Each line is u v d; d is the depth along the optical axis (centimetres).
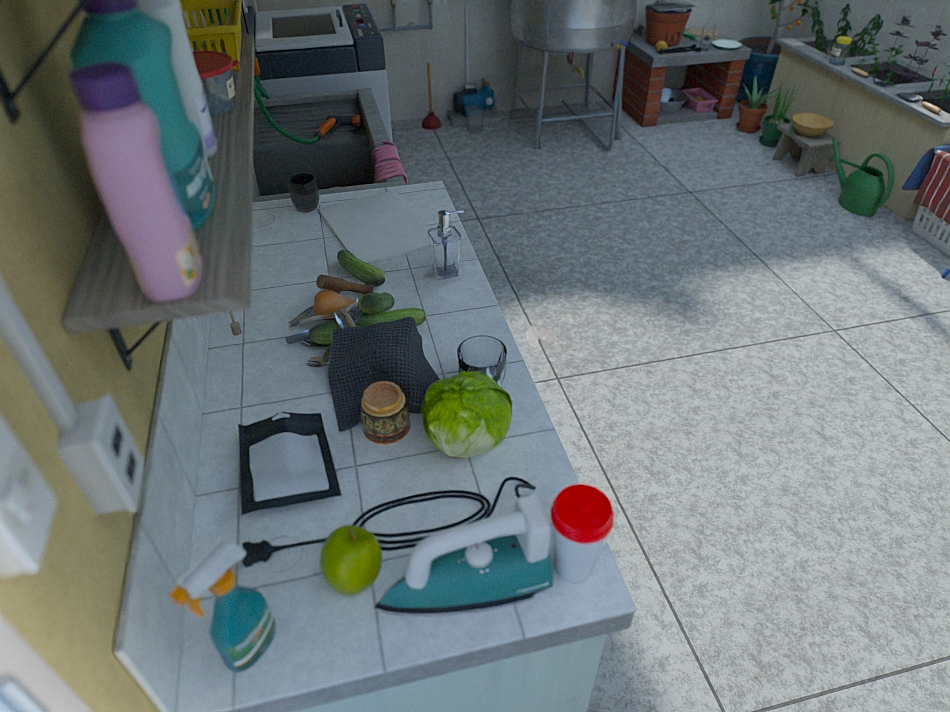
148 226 69.8
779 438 229.4
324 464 115.3
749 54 415.8
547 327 276.1
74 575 67.5
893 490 212.6
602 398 244.5
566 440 229.0
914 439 228.9
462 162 394.6
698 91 454.4
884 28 385.5
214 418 127.2
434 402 114.7
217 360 139.8
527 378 135.3
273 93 273.6
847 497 210.6
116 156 64.6
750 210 349.9
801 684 167.3
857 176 340.8
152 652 82.2
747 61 439.2
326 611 97.6
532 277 303.7
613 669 170.3
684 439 229.2
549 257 316.3
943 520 204.0
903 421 235.3
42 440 65.5
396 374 129.3
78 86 62.5
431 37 414.7
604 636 103.6
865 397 244.4
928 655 172.7
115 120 64.6
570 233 332.9
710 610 182.2
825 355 262.2
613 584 100.8
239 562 103.8
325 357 135.6
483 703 109.0
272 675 90.7
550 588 100.3
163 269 73.3
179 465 106.9
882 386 248.8
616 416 237.6
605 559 104.0
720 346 266.5
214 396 131.7
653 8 404.7
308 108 259.8
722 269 308.1
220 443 122.4
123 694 74.5
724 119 442.7
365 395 119.3
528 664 103.5
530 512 94.1
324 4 388.9
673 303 288.4
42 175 75.6
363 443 122.3
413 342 135.8
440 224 154.4
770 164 391.2
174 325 117.9
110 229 88.6
